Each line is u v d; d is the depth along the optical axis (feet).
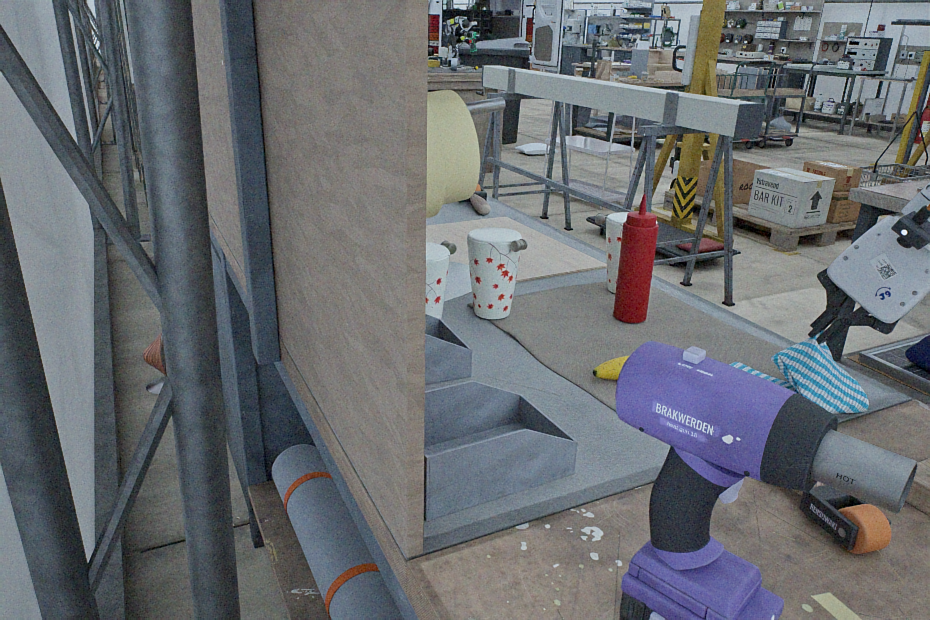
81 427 6.487
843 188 15.550
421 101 1.592
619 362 3.103
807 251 15.096
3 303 2.708
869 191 7.670
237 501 6.840
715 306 4.033
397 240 1.755
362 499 2.445
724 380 1.571
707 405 1.556
